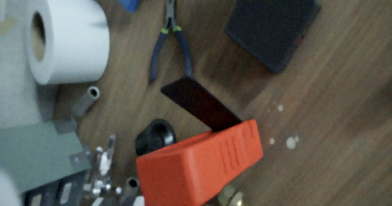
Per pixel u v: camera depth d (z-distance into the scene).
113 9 0.460
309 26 0.238
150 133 0.346
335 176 0.237
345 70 0.225
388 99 0.207
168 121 0.385
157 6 0.382
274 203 0.280
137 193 0.454
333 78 0.232
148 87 0.410
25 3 0.497
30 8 0.452
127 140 0.462
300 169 0.258
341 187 0.235
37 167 0.496
